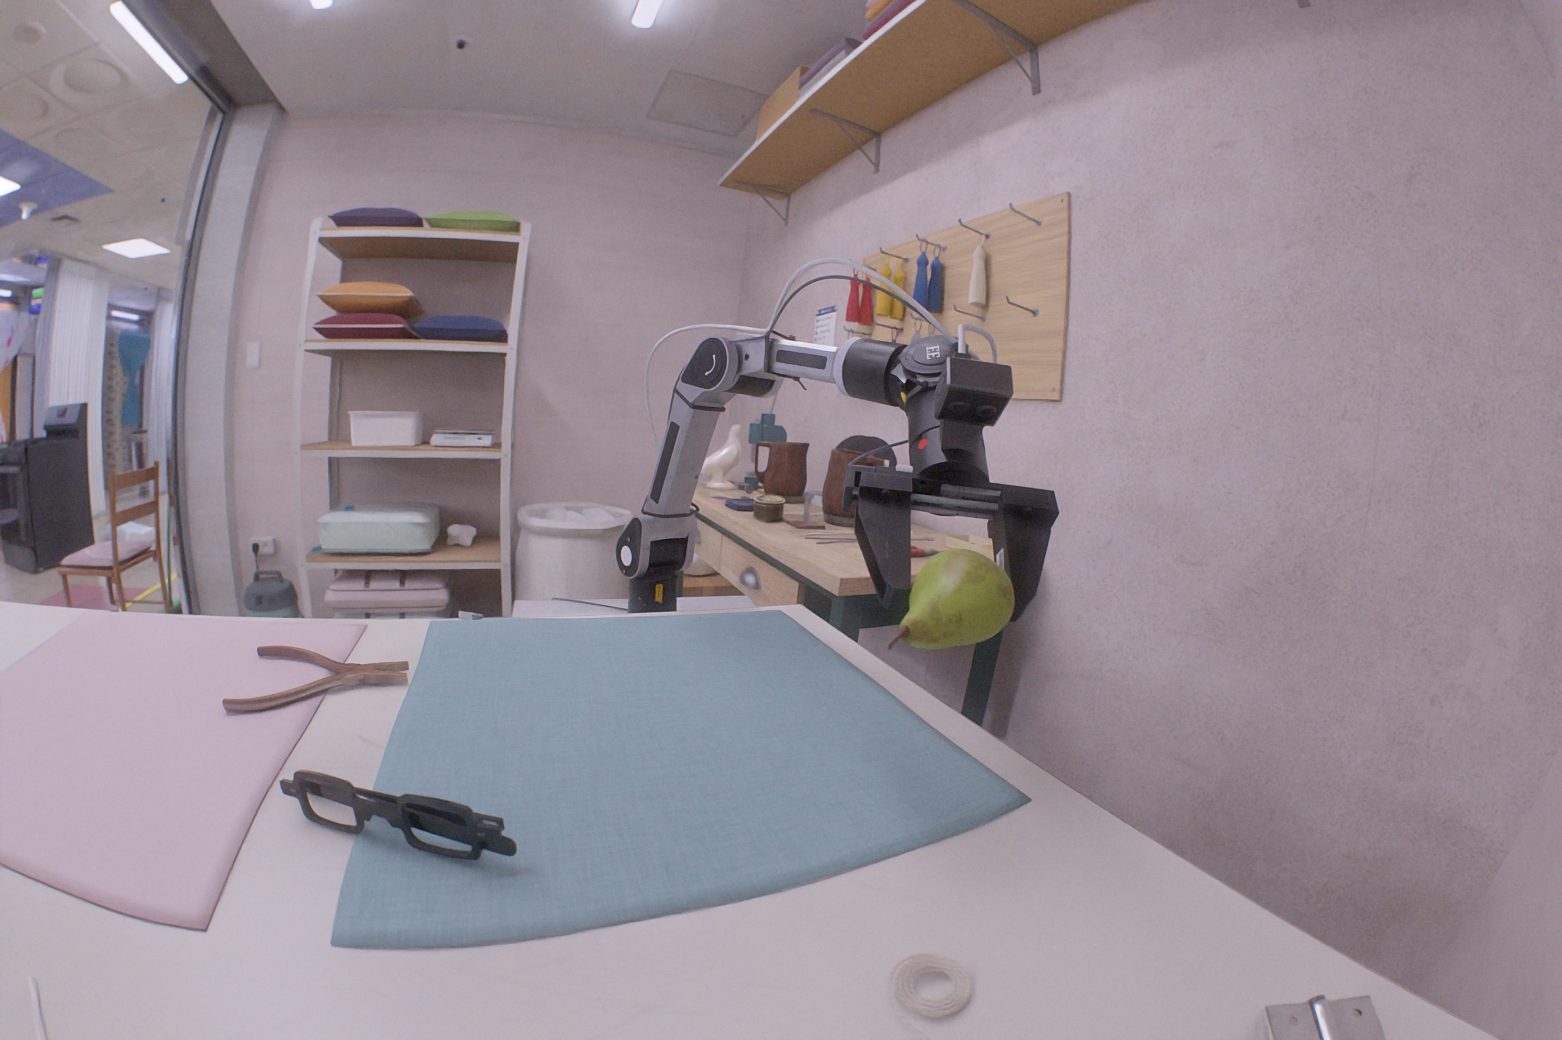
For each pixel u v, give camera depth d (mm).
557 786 297
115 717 198
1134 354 866
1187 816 729
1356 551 518
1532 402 244
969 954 199
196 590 1650
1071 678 999
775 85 1803
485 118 1909
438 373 2123
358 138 1677
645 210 2354
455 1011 139
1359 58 335
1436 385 387
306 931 145
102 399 3722
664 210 2392
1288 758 583
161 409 4075
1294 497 611
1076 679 988
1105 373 928
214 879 141
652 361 2535
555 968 174
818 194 1921
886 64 1146
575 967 177
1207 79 607
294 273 1710
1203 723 732
